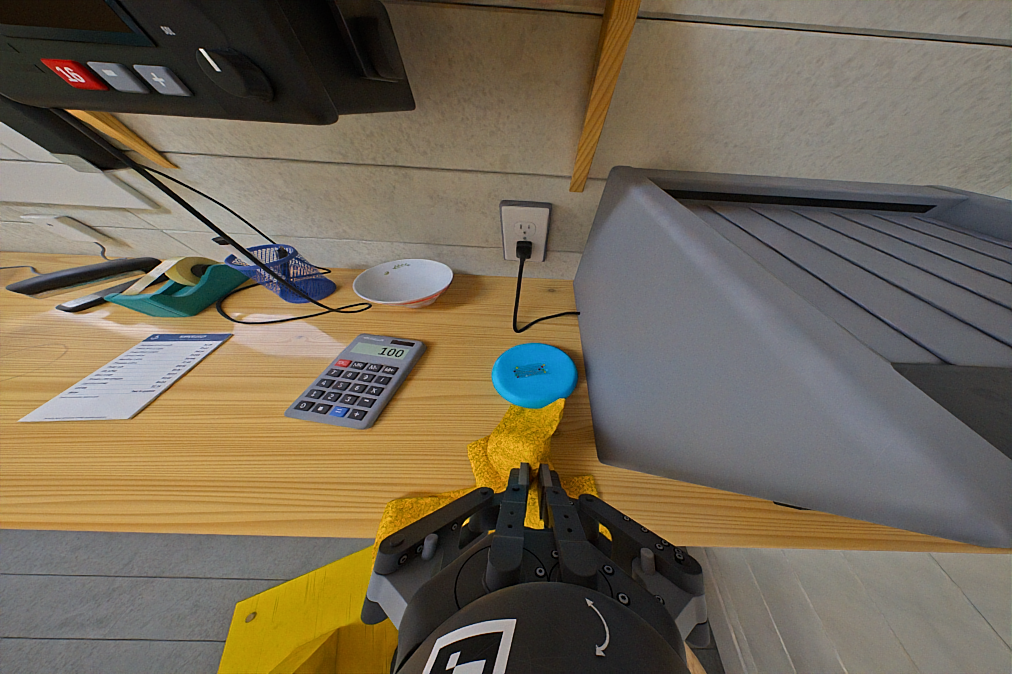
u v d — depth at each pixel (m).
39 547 0.695
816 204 0.252
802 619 0.457
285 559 0.702
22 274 0.400
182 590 0.650
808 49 0.198
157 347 0.303
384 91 0.173
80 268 0.340
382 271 0.384
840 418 0.057
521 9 0.189
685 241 0.124
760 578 0.539
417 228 0.375
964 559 0.299
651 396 0.142
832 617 0.416
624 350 0.187
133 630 0.599
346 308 0.378
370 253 0.429
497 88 0.225
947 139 0.250
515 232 0.352
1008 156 0.262
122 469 0.210
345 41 0.129
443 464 0.225
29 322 0.325
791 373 0.068
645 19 0.187
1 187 0.323
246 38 0.097
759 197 0.247
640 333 0.162
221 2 0.089
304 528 0.188
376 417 0.249
